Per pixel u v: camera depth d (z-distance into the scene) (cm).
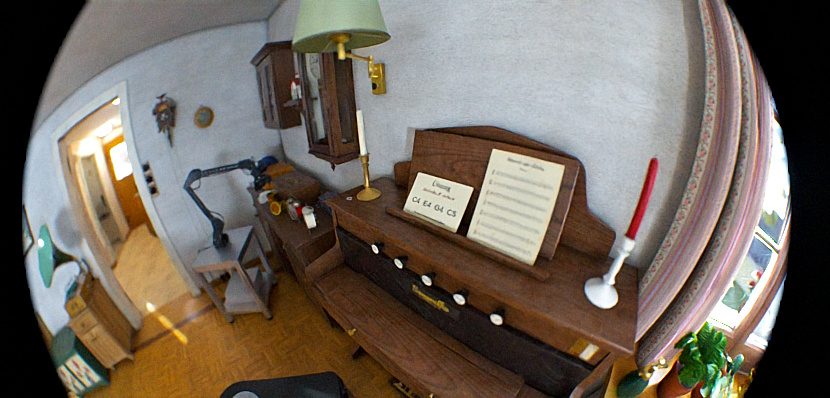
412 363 57.2
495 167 57.5
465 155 64.1
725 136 11.3
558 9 35.0
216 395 88.9
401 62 75.7
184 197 141.4
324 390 60.1
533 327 43.7
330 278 90.9
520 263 49.9
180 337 119.9
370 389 111.0
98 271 73.0
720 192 15.0
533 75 49.0
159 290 160.0
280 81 128.1
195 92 121.5
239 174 175.6
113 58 41.4
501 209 56.1
